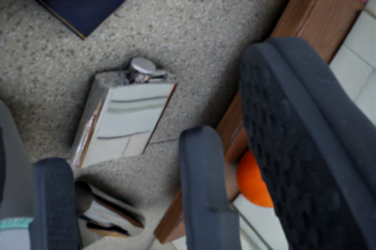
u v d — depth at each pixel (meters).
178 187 0.586
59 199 0.188
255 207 0.519
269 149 0.061
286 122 0.053
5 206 0.186
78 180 0.411
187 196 0.144
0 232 0.186
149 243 0.690
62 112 0.325
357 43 0.386
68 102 0.322
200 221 0.138
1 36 0.234
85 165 0.354
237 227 0.152
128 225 0.474
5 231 0.189
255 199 0.414
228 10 0.366
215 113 0.494
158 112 0.373
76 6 0.241
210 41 0.384
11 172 0.210
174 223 0.492
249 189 0.413
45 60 0.275
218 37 0.387
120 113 0.339
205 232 0.136
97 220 0.414
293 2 0.332
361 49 0.384
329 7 0.331
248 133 0.076
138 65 0.323
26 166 0.232
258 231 0.518
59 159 0.194
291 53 0.058
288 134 0.050
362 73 0.387
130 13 0.296
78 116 0.342
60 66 0.289
